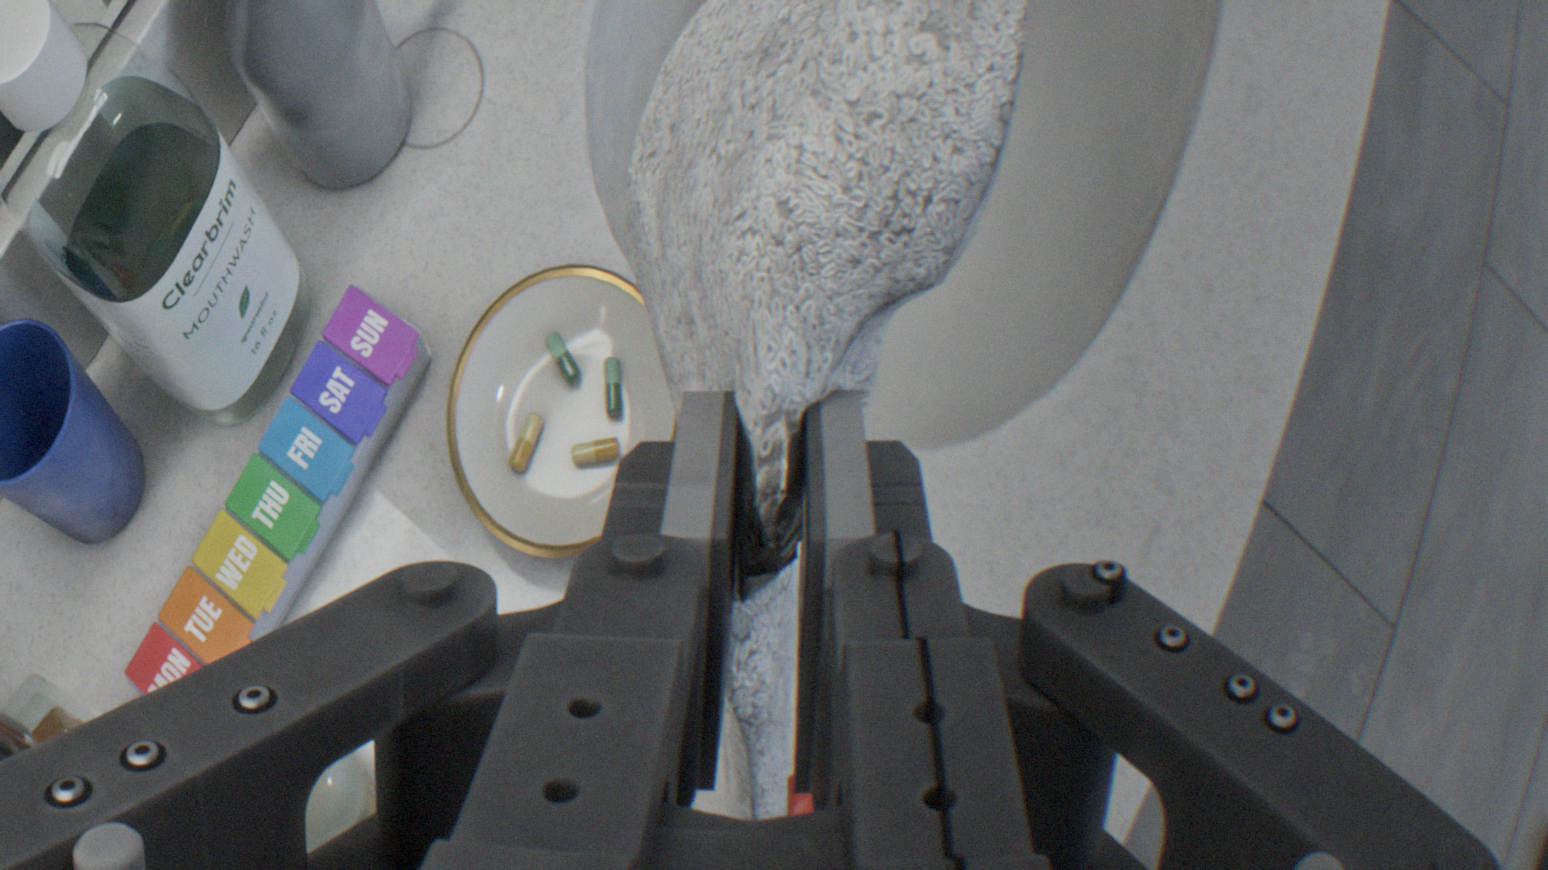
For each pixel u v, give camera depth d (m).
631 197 0.195
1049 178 0.692
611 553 0.119
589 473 0.609
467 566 0.126
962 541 0.516
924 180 0.130
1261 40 0.494
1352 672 0.950
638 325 0.610
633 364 0.614
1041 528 0.498
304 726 0.110
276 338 0.689
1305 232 0.457
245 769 0.107
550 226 0.666
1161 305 0.494
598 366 0.624
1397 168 1.058
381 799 0.124
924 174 0.130
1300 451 1.062
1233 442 0.455
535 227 0.669
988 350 0.682
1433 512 0.929
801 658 0.126
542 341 0.640
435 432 0.659
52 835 0.101
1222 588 0.440
